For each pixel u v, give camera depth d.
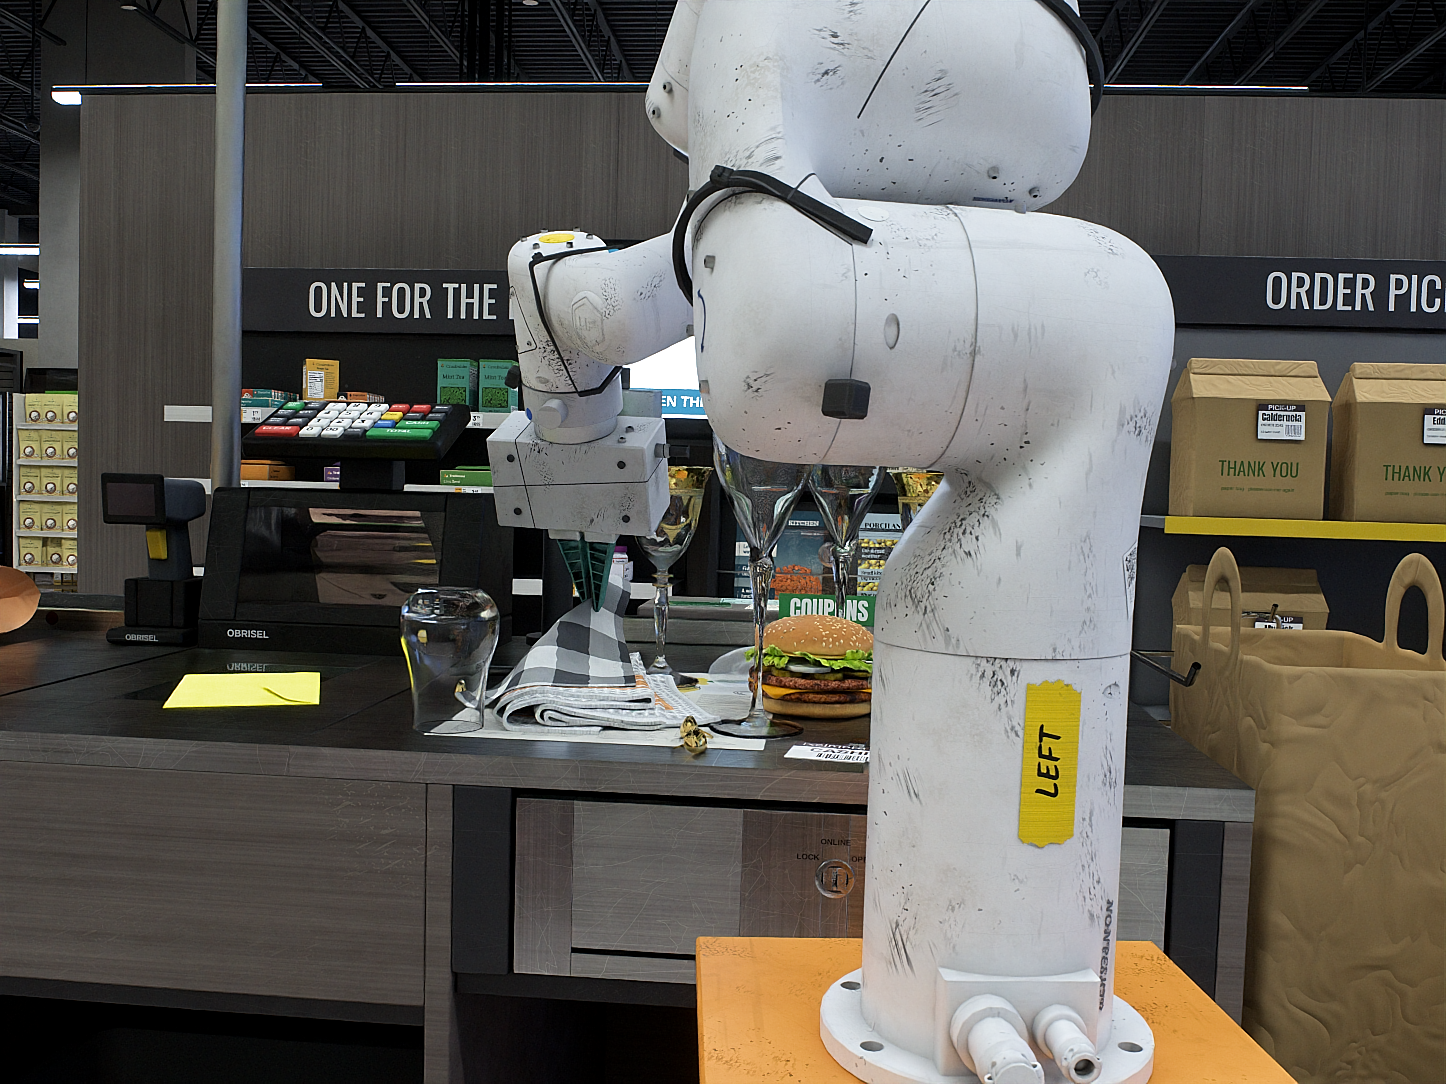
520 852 0.811
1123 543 0.435
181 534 1.308
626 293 0.819
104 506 1.244
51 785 0.838
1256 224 2.999
